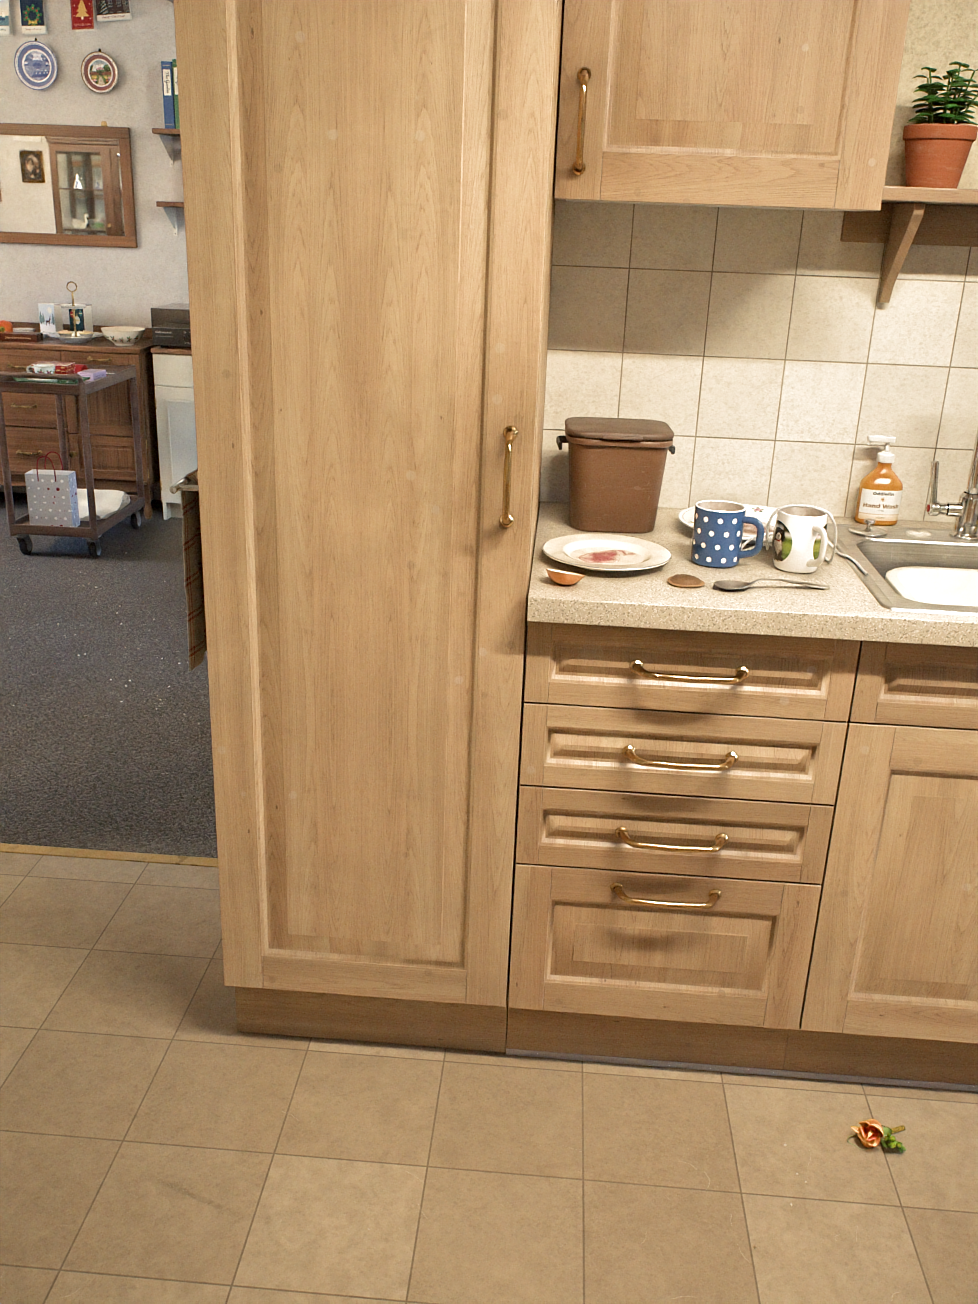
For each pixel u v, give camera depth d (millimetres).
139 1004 2235
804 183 1771
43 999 2239
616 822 1890
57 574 4730
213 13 1514
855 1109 2039
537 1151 1922
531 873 1929
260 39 1523
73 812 2918
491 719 1837
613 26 1717
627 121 1762
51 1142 1903
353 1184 1843
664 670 1788
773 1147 1948
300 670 1833
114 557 4979
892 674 1769
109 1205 1788
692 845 1898
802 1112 2027
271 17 1512
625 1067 2118
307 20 1510
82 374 4891
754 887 1908
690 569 1890
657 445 2015
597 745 1841
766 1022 1998
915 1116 2028
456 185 1567
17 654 3899
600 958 1978
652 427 2070
